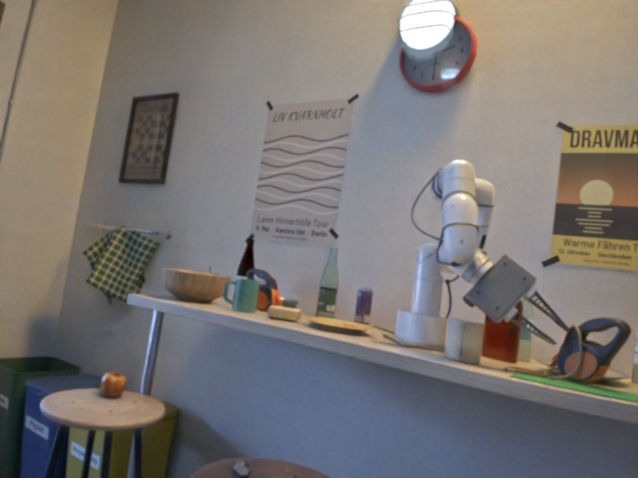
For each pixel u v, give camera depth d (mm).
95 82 2801
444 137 1699
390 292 1722
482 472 1487
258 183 2109
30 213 2555
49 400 1318
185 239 2297
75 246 2741
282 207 2023
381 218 1780
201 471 1027
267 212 2061
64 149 2682
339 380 1779
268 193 2073
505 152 1585
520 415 1456
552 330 1443
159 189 2441
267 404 1927
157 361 2278
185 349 2197
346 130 1911
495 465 1471
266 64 2182
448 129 1696
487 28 1674
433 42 1724
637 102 1404
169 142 2429
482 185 1346
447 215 1174
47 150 2603
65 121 2673
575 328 1094
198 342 2163
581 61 1501
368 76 1895
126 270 2371
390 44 1864
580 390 972
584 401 948
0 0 2318
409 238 1713
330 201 1903
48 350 2694
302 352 1876
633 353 1327
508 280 1147
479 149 1630
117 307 2480
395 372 1673
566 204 1469
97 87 2815
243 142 2190
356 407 1730
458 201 1177
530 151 1545
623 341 1011
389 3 1892
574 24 1525
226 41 2336
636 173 1382
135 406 1381
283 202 2024
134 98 2615
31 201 2554
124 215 2555
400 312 1420
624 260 1369
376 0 1925
